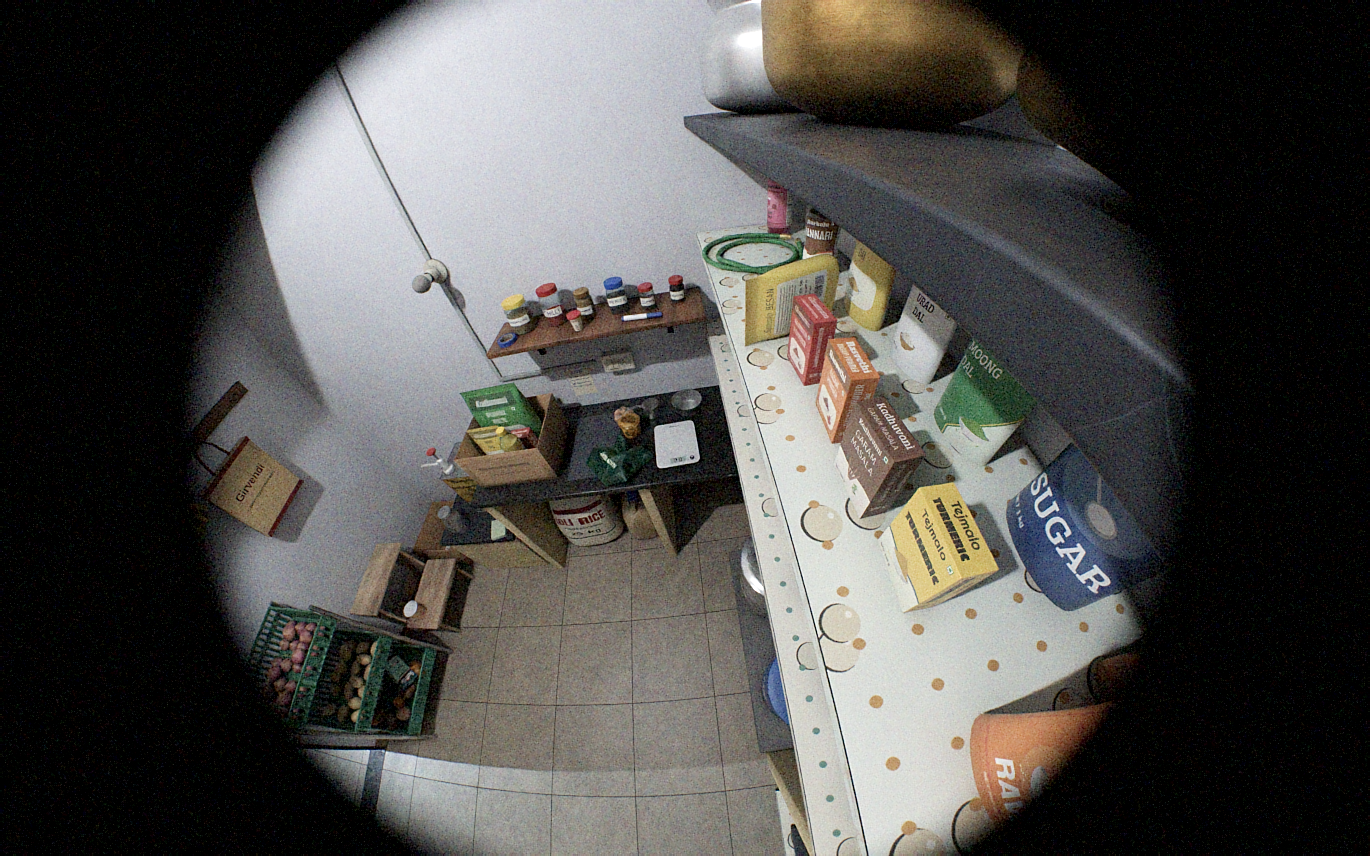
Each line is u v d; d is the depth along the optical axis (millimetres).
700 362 1481
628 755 1286
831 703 262
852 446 360
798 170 186
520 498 1280
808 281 534
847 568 335
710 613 1690
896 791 201
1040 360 66
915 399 478
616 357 1370
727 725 1338
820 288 554
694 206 1007
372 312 1113
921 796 195
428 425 1596
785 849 750
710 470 1272
